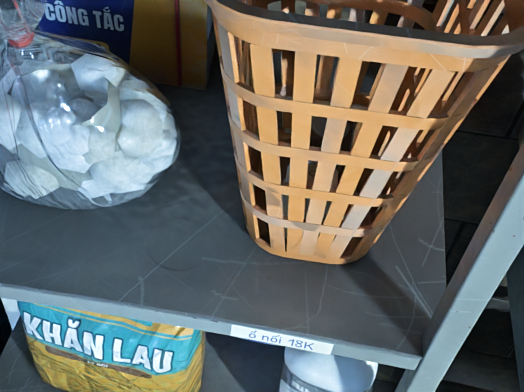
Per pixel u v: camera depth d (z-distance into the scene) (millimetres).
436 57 346
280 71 690
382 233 566
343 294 524
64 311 665
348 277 535
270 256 542
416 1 525
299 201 469
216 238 549
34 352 722
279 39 349
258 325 501
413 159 422
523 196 361
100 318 662
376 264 545
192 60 637
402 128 394
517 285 724
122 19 613
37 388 772
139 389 715
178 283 519
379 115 386
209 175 592
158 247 539
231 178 592
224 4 338
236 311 507
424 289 534
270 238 519
